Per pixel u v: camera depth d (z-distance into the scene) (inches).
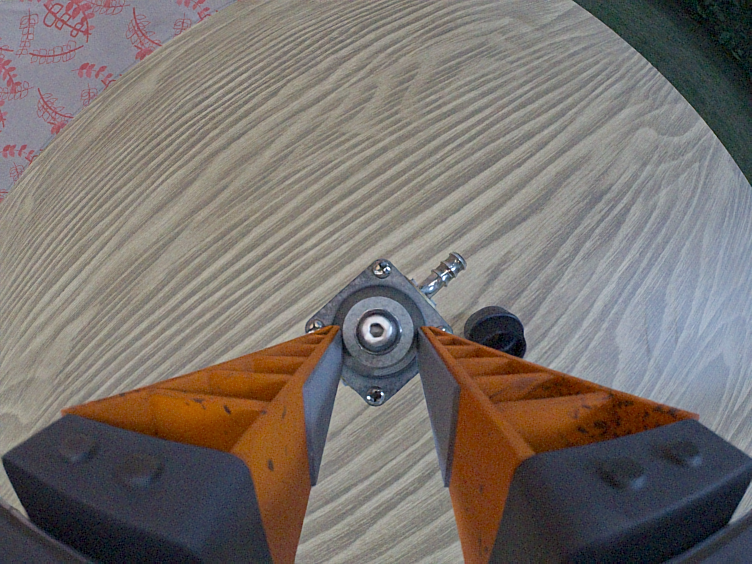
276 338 12.74
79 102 16.00
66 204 14.63
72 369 12.35
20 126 13.12
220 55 16.80
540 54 16.49
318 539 10.78
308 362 2.51
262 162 14.65
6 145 12.97
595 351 12.36
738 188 14.47
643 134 15.14
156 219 14.11
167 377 12.36
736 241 13.51
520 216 13.82
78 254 13.81
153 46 17.17
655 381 11.90
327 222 13.85
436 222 13.78
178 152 15.01
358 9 17.53
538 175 14.32
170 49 17.40
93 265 13.64
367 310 4.00
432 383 2.96
